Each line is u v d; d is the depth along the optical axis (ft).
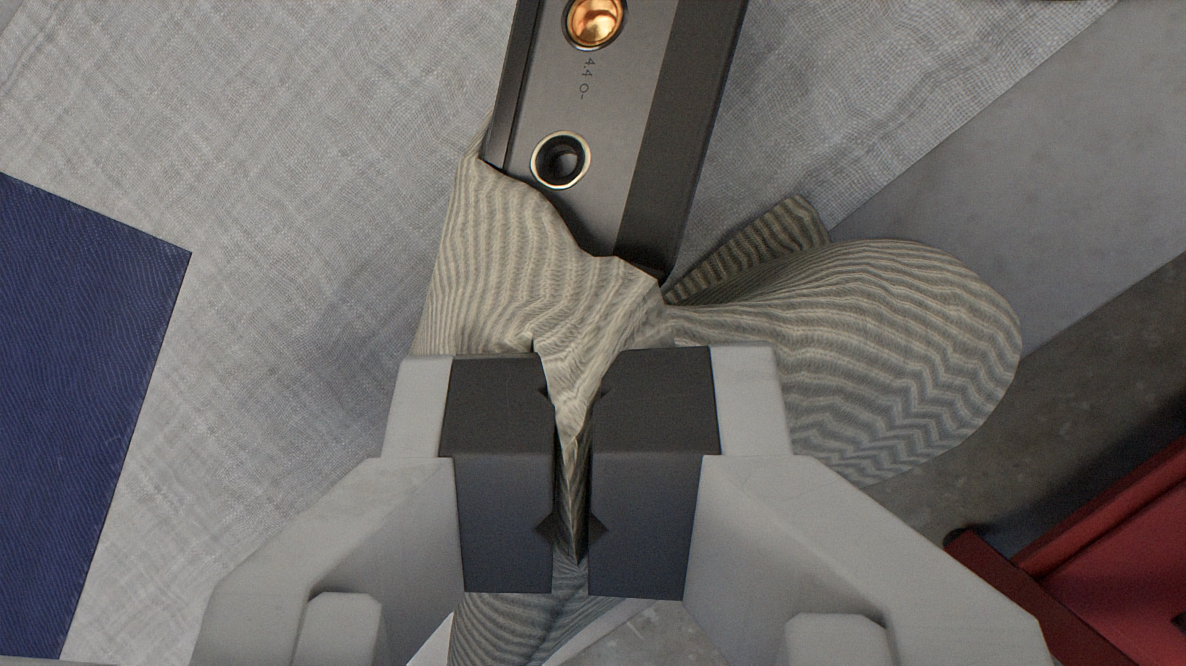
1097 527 2.215
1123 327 2.446
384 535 0.273
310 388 0.834
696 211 0.693
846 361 0.361
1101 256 0.616
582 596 0.376
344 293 0.804
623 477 0.274
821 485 0.243
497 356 0.313
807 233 0.625
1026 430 2.572
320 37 0.763
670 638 3.044
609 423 0.279
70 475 0.943
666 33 0.355
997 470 2.617
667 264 0.372
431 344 0.406
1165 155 0.593
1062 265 0.624
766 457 0.255
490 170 0.380
